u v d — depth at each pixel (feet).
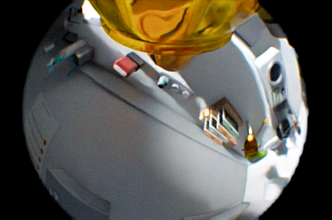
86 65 0.786
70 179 0.247
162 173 0.699
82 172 0.382
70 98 0.581
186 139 1.009
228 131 0.736
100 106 0.738
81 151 0.467
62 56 0.398
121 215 0.306
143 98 0.960
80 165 0.403
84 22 0.377
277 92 0.311
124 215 0.318
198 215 0.482
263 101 0.536
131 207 0.401
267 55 0.240
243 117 0.775
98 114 0.695
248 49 0.347
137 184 0.556
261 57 0.298
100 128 0.651
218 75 0.606
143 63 0.689
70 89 0.609
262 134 0.802
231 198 0.755
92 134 0.589
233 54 0.438
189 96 0.835
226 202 0.687
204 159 0.974
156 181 0.635
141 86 0.943
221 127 0.692
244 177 1.168
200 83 0.716
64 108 0.507
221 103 0.724
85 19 0.345
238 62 0.460
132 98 0.897
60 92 0.517
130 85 0.965
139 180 0.584
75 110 0.577
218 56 0.502
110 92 0.859
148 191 0.554
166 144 0.871
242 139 1.034
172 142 0.912
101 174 0.467
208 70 0.611
